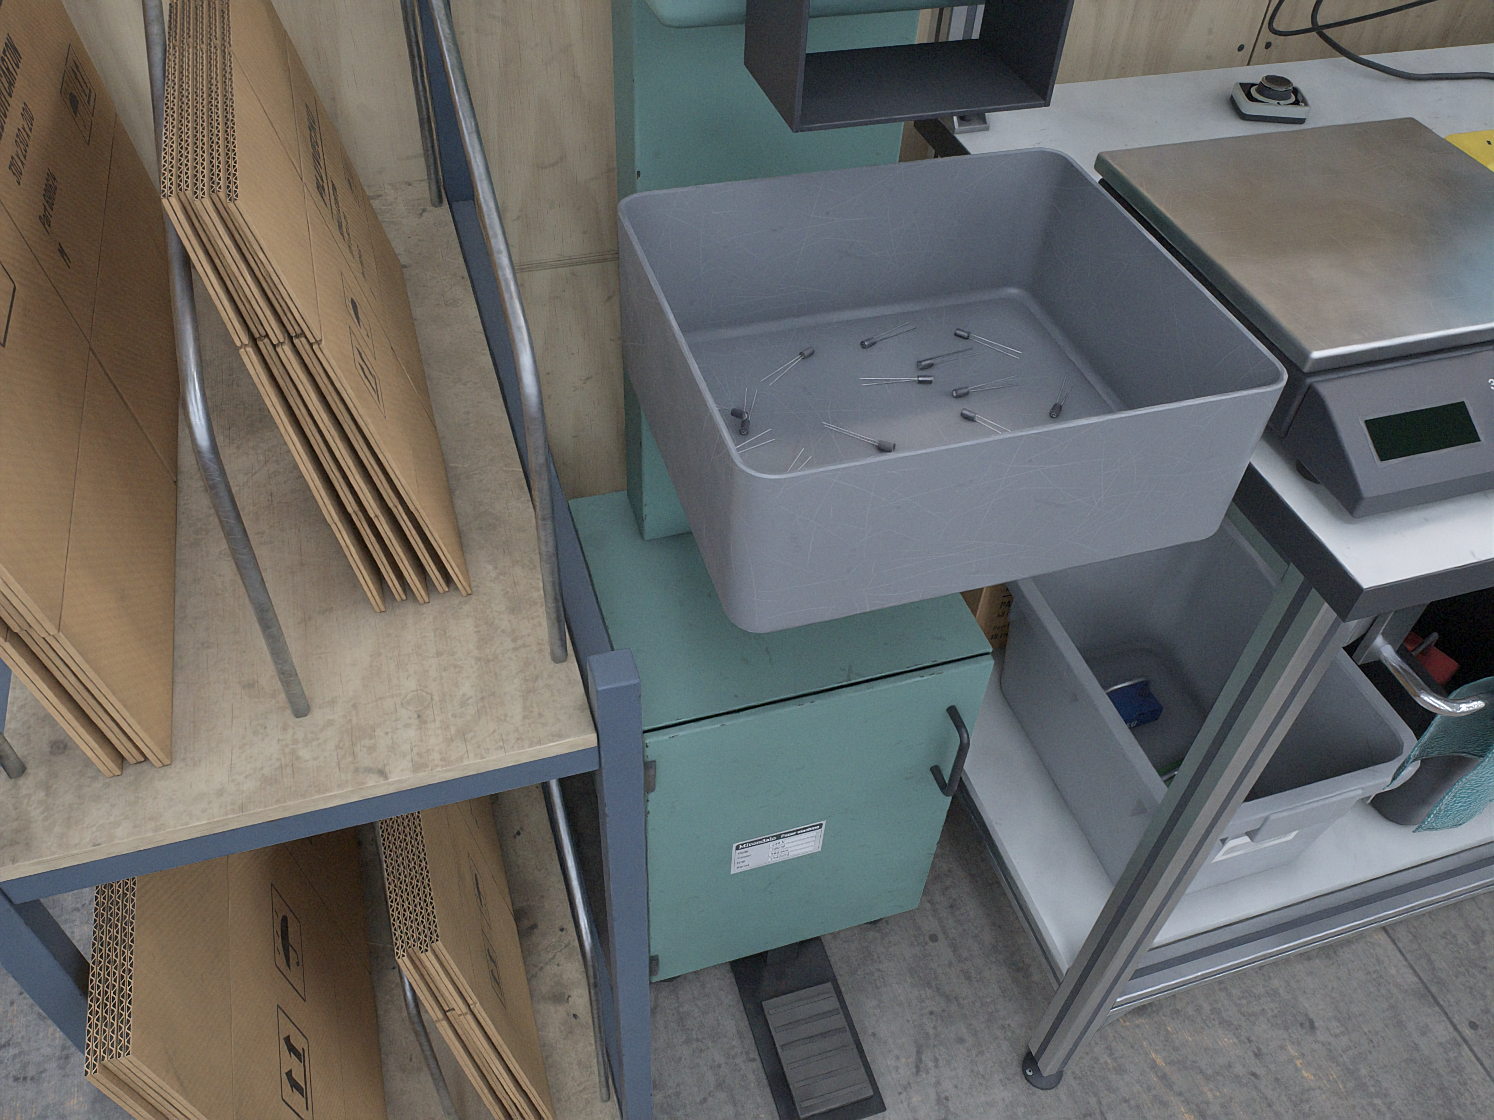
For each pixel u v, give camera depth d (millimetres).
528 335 553
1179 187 870
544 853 1384
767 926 1351
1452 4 1360
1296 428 762
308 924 1071
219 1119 742
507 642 698
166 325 859
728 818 1155
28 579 526
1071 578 1409
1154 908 1067
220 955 823
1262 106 1127
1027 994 1459
